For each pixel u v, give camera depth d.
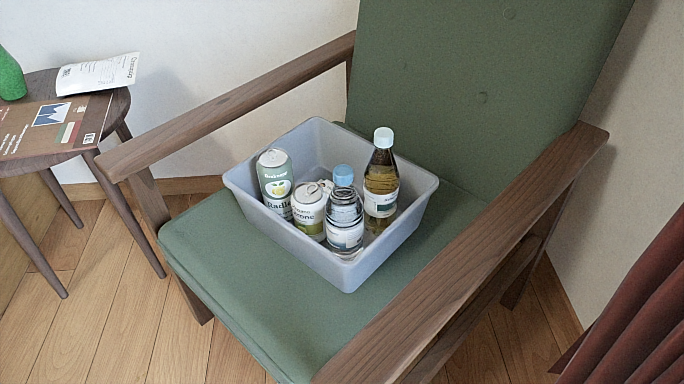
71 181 1.519
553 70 0.767
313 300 0.768
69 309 1.260
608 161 0.964
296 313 0.751
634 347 0.655
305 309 0.756
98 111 1.021
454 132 0.954
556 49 0.751
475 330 1.184
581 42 0.721
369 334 0.548
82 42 1.180
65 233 1.461
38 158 0.915
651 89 0.825
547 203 0.700
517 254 0.973
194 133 0.859
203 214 0.916
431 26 0.896
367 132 1.135
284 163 0.792
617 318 0.688
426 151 1.026
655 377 0.613
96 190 1.538
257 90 0.946
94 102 1.048
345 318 0.742
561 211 0.952
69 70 1.075
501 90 0.845
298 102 1.353
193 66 1.248
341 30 1.201
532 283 1.282
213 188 1.565
